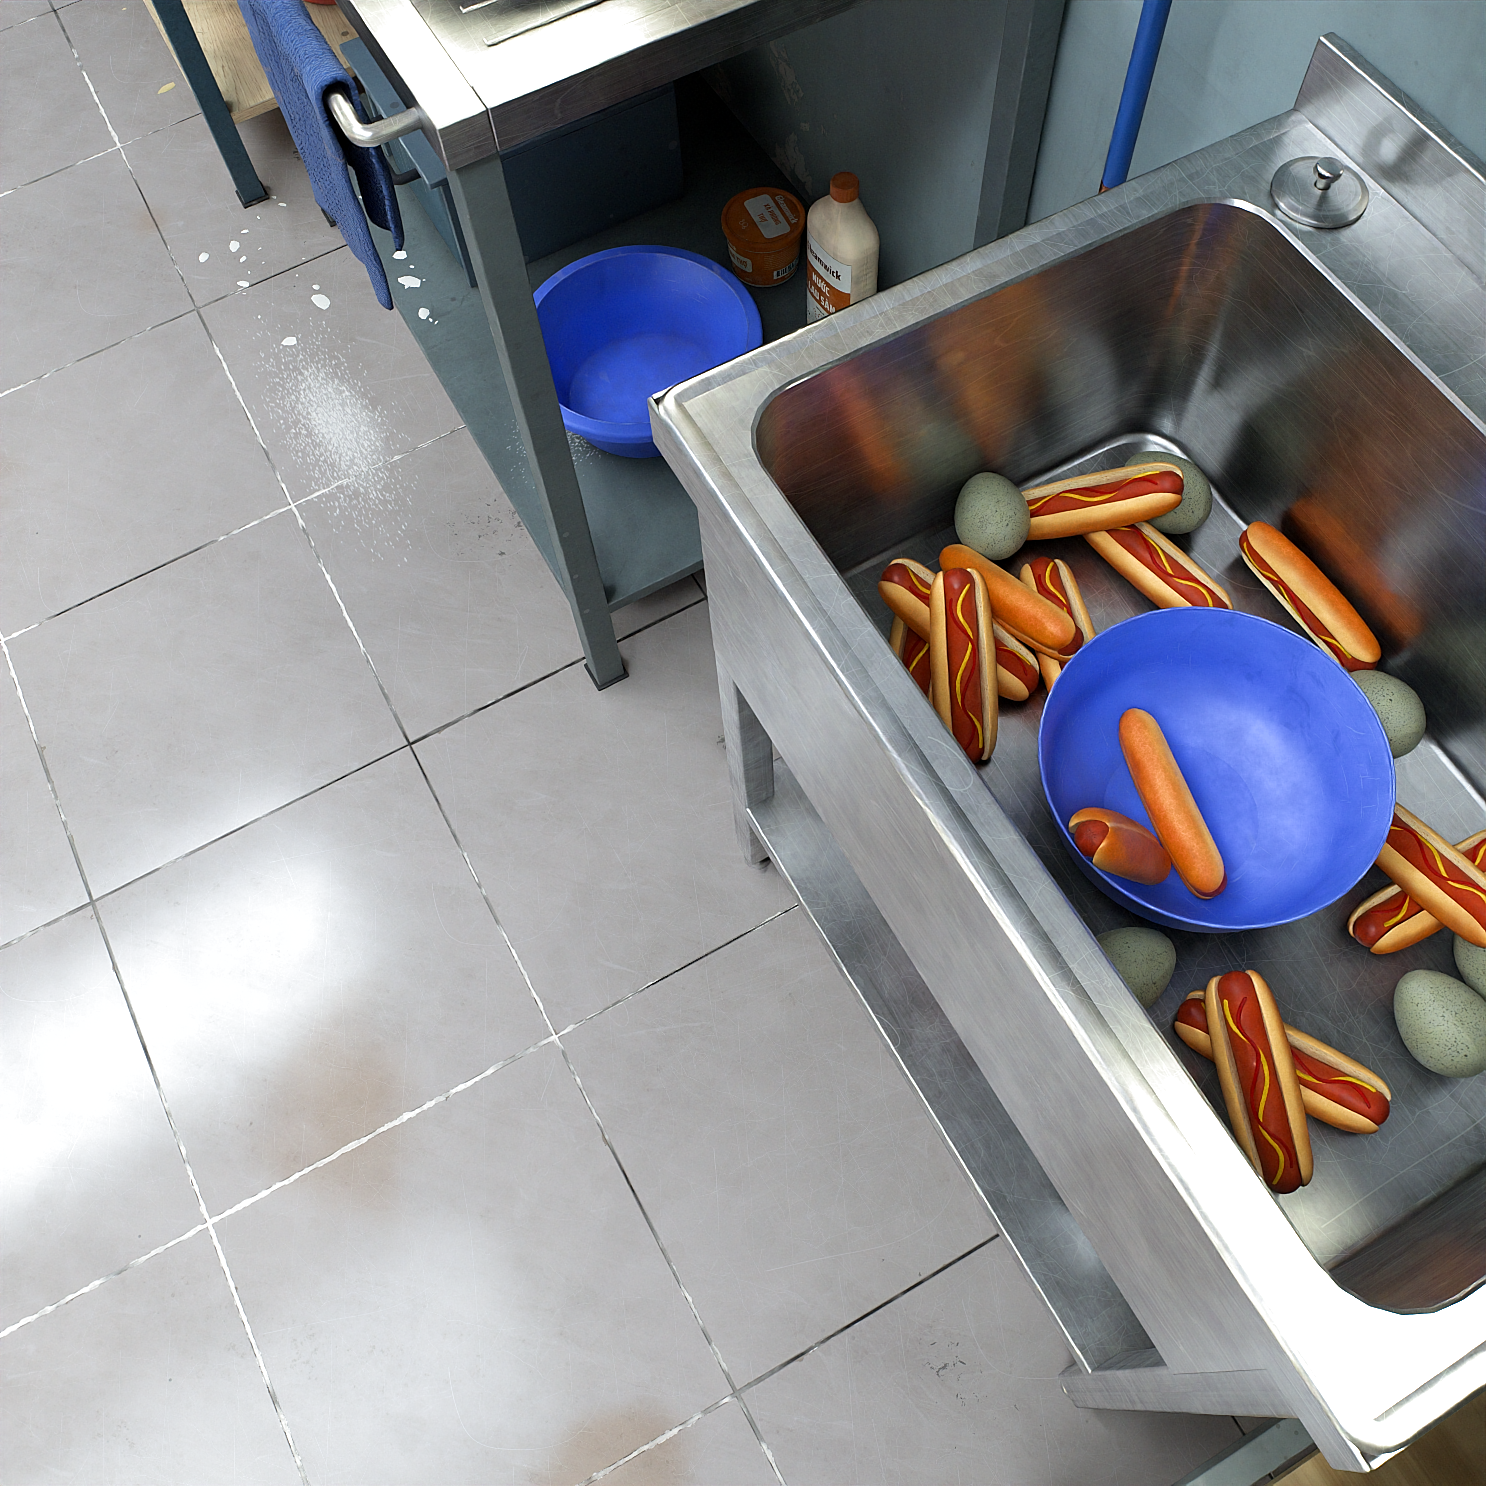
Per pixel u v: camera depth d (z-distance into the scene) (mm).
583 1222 1449
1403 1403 615
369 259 1158
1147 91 1096
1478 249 893
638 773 1675
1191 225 965
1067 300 966
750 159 1888
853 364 904
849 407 939
